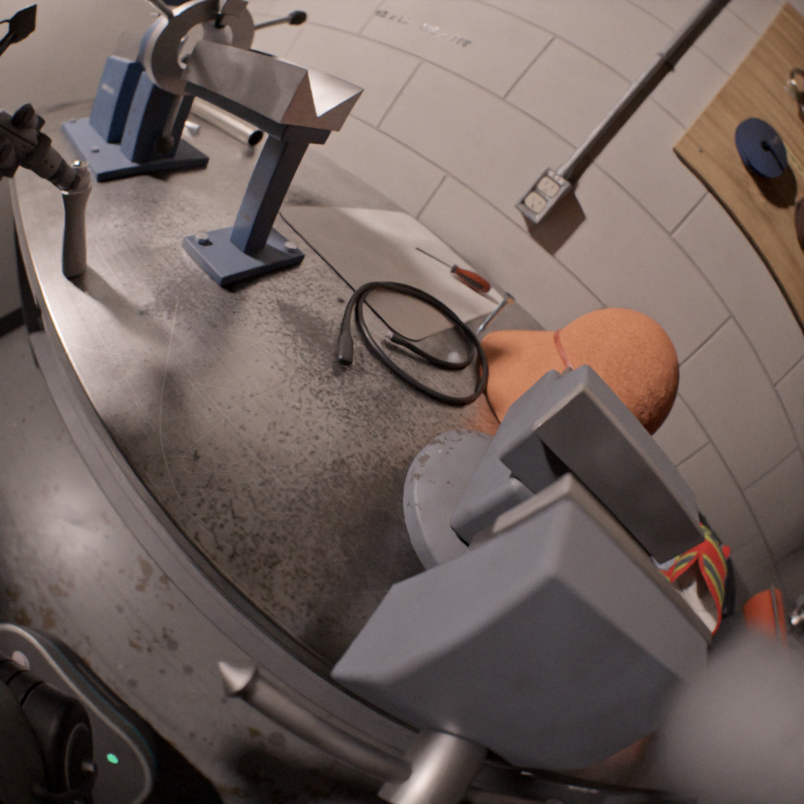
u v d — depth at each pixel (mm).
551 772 159
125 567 724
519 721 83
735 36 170
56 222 226
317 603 193
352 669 108
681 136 393
